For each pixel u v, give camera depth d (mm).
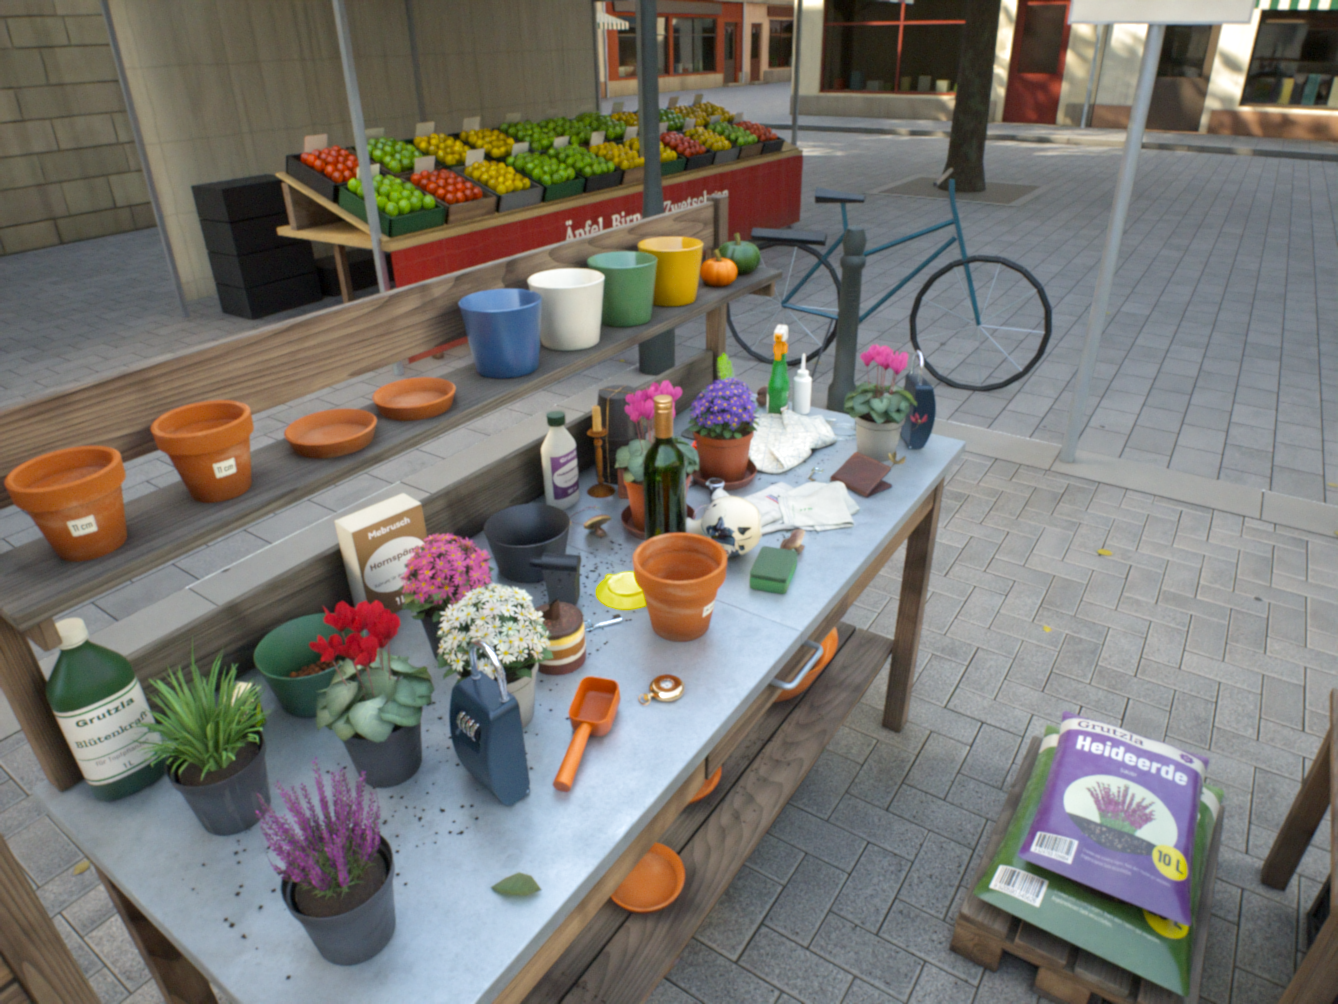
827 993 1677
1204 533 3206
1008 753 2240
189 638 1173
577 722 1127
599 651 1301
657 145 4328
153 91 5598
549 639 1221
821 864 1949
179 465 998
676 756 1106
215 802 962
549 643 1132
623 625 1358
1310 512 3332
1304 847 1773
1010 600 2852
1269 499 3433
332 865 814
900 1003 1655
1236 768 2165
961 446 1927
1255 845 1952
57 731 1035
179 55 5672
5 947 755
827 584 1449
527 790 1049
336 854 765
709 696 1207
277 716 1183
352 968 851
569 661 1246
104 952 1766
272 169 6438
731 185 7243
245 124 6175
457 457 3928
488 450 3989
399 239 4642
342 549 1339
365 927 829
